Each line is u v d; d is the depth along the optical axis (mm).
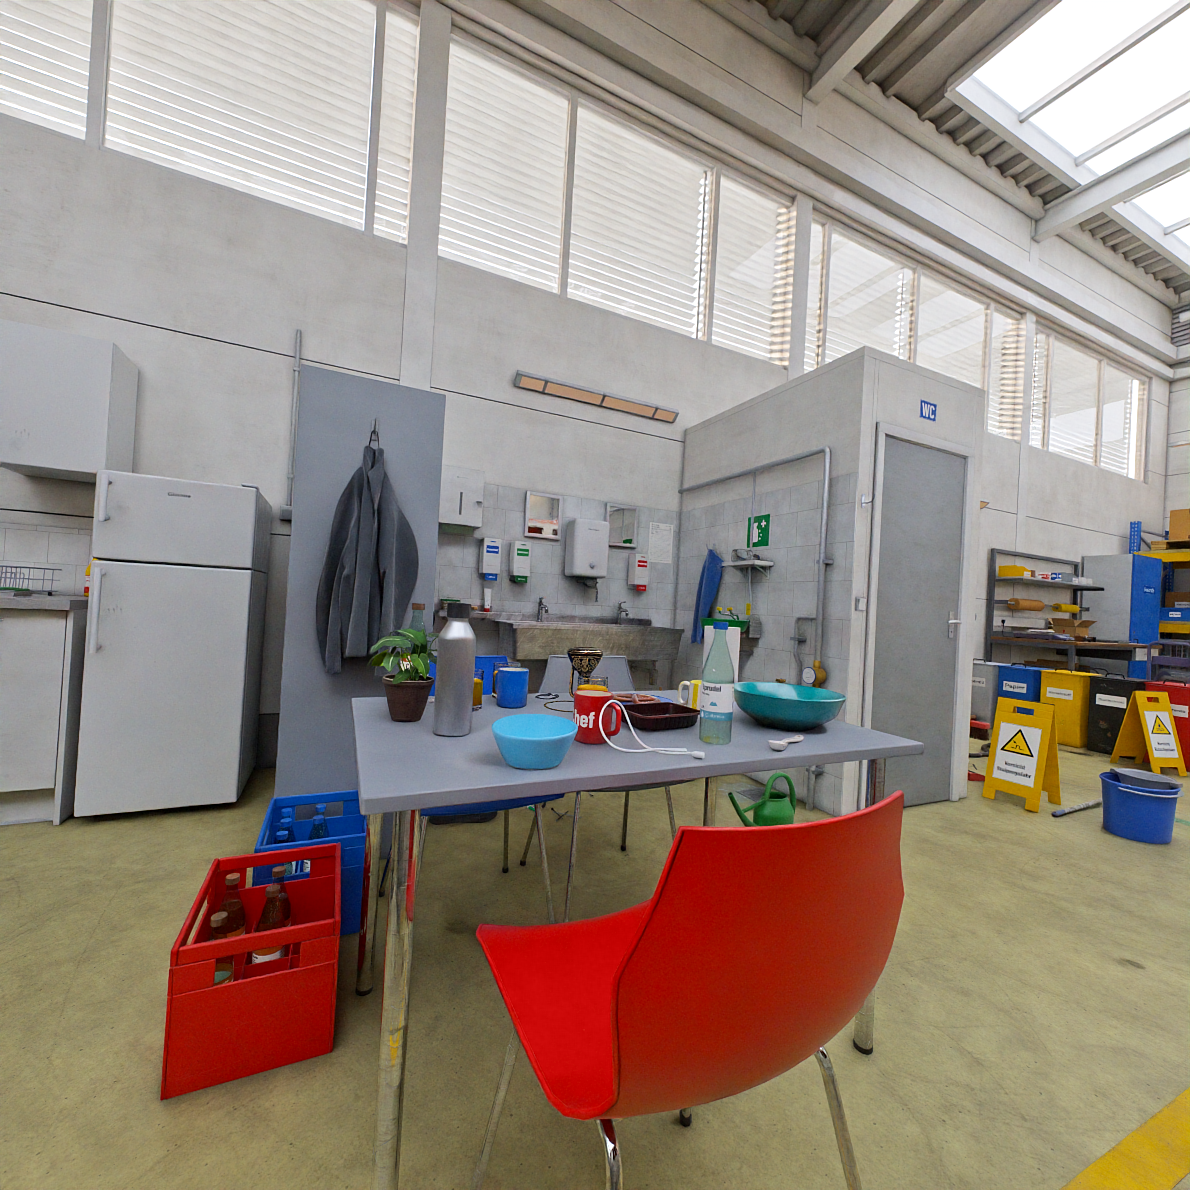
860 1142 1038
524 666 3602
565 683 2084
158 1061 1129
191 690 2309
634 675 3970
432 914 1696
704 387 4220
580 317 3754
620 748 1022
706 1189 938
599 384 3825
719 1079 557
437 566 3348
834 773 2736
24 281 2529
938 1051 1268
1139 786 2709
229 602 2363
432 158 3309
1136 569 6309
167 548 2267
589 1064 640
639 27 3926
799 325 4638
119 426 2529
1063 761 4130
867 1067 1211
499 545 3410
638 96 3851
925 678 2956
